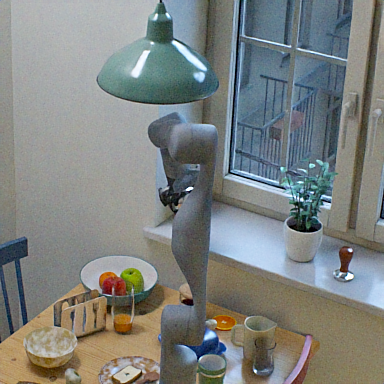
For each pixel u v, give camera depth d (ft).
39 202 11.271
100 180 10.716
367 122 9.925
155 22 8.090
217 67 10.483
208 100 10.765
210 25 10.437
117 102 10.249
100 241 11.013
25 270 11.758
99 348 9.584
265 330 9.609
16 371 9.203
